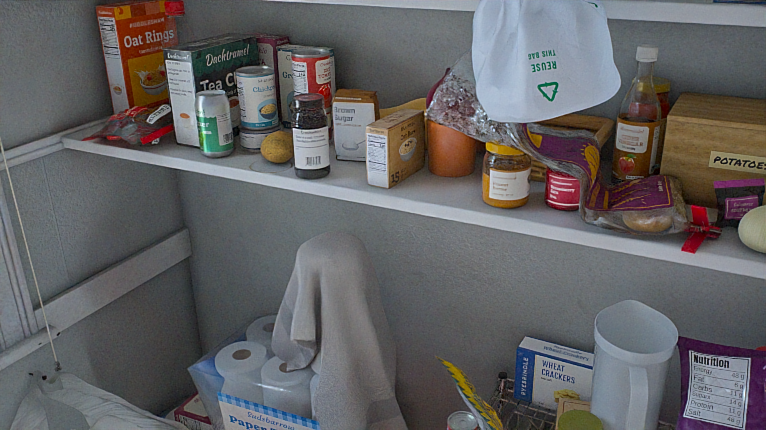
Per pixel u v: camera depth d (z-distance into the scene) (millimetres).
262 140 1438
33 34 1483
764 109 1138
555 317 1541
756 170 1095
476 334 1654
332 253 1377
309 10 1549
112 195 1741
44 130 1545
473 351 1676
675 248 1023
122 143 1516
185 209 1956
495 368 1664
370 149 1234
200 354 2143
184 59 1401
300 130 1262
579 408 1408
